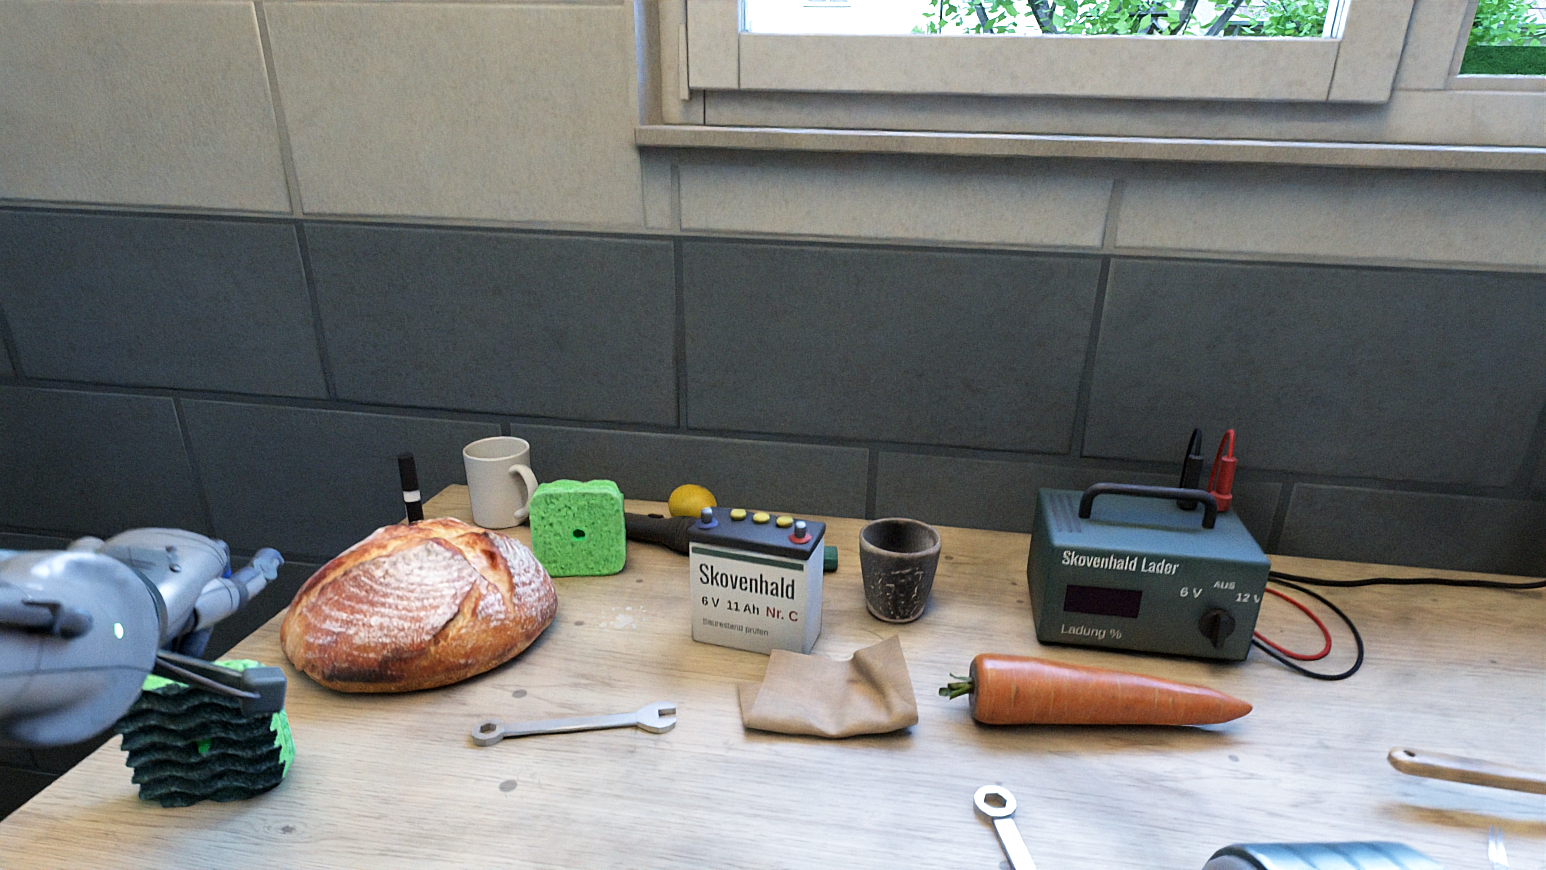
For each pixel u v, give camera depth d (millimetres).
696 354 1097
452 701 778
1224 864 350
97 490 1330
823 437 1114
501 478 1064
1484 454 997
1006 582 996
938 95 1019
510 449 1126
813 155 982
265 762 656
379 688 769
